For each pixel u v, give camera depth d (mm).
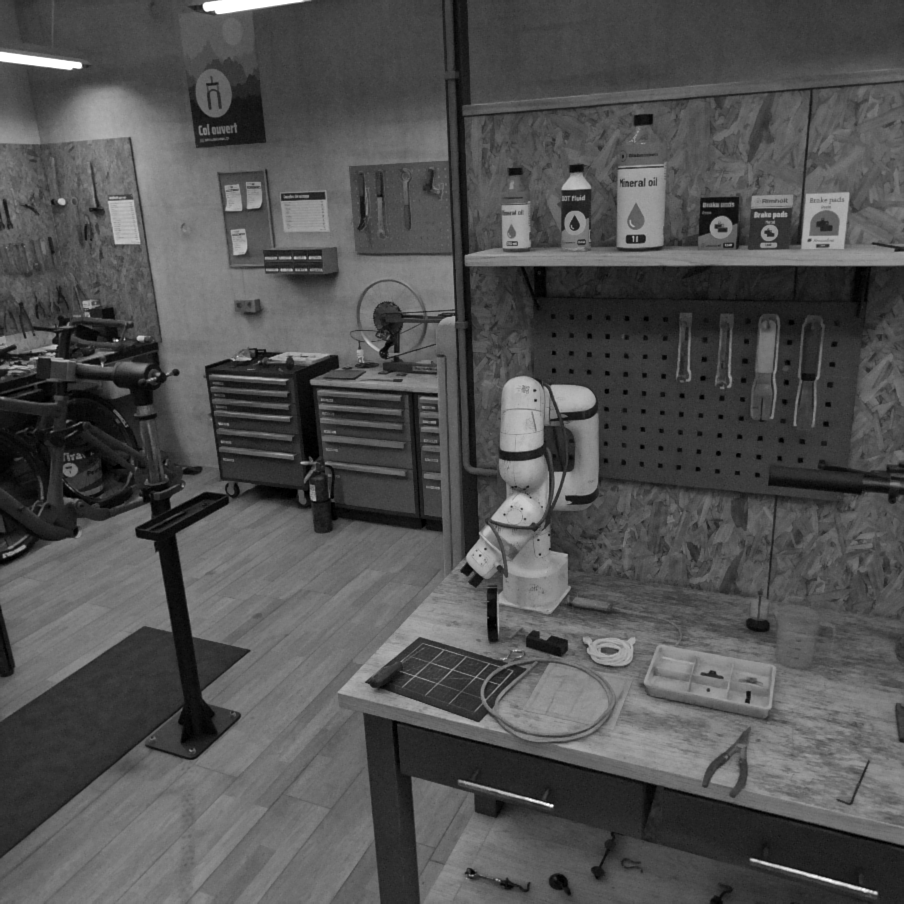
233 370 4624
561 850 1974
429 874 2199
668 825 1301
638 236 1479
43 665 3271
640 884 1870
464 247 1754
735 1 3501
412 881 1628
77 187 5252
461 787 1455
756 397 1552
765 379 1536
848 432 1535
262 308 4976
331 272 4617
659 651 1515
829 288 1489
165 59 4719
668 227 1569
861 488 1215
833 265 1332
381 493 4385
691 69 3647
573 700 1412
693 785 1225
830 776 1211
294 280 4823
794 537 1653
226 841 2342
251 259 4886
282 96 4492
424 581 3817
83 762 2690
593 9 3733
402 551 4140
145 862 2281
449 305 4471
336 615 3550
